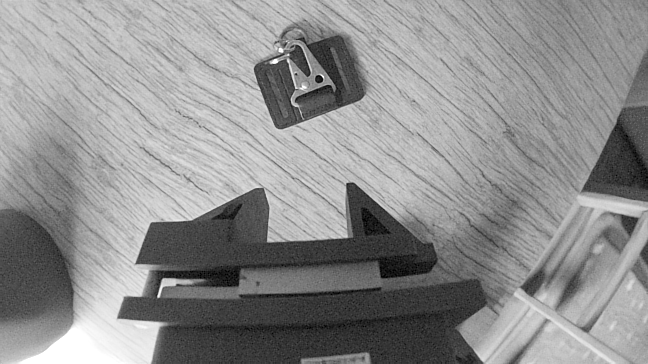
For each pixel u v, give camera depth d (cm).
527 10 23.2
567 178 25.8
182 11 20.3
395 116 23.2
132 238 22.1
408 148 23.6
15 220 19.0
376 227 11.9
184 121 21.5
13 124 19.4
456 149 24.1
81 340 22.6
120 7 19.5
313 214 23.4
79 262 21.7
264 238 12.3
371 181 23.6
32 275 17.7
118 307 22.6
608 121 25.7
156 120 21.2
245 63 21.4
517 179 25.1
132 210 21.8
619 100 25.6
